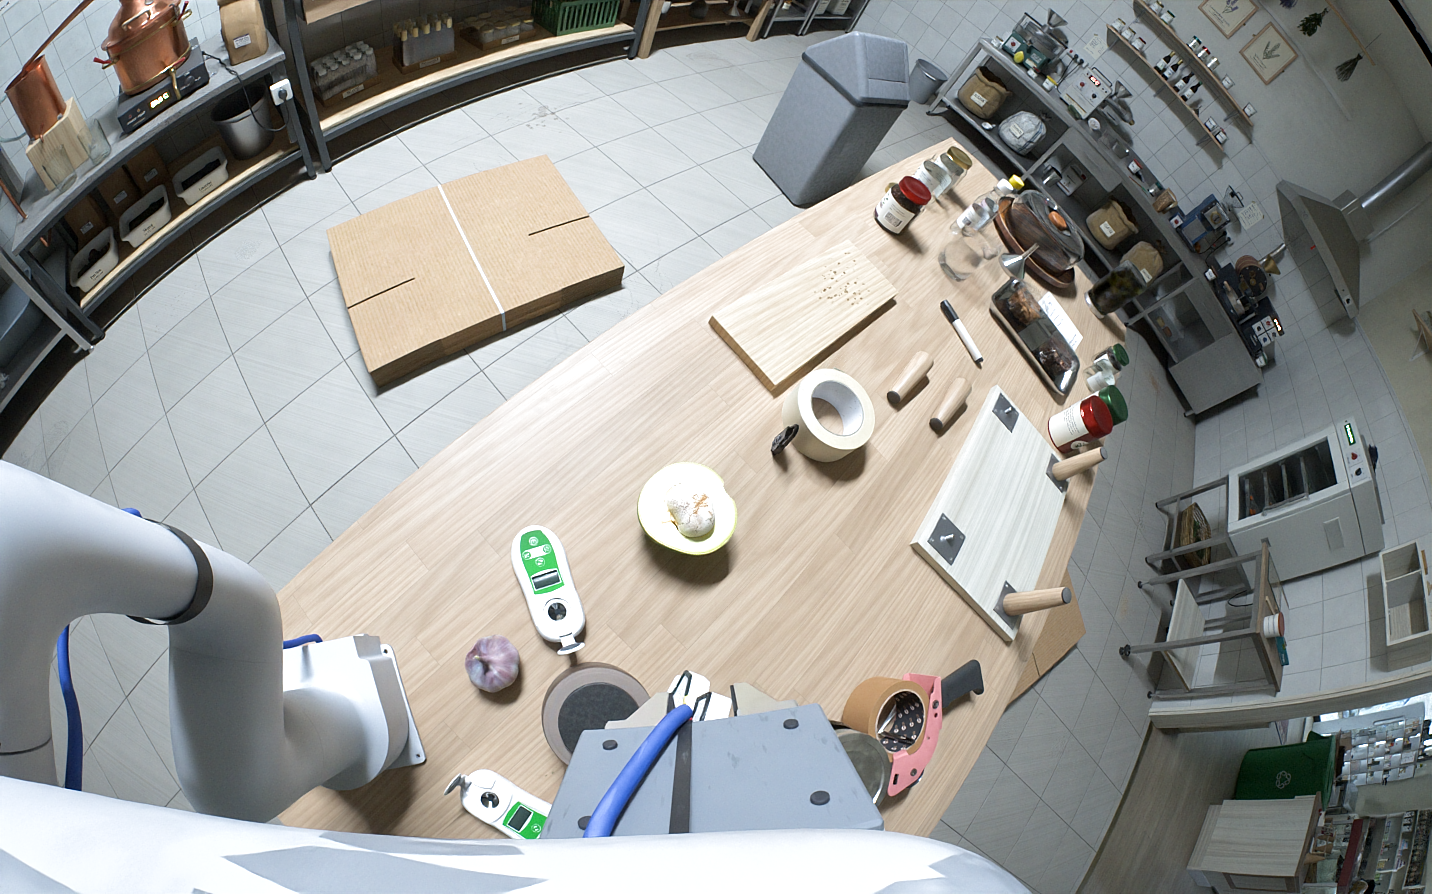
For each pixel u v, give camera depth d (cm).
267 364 118.8
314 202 141.3
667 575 54.7
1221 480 196.7
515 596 48.7
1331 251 148.0
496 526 50.6
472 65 164.7
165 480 94.3
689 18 236.1
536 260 150.6
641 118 207.9
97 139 56.2
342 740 27.9
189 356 107.8
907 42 322.4
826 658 56.8
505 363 146.3
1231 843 141.4
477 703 43.5
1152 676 192.9
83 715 53.9
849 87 158.1
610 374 61.1
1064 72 251.5
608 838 5.1
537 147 182.1
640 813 13.0
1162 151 240.0
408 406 131.8
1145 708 183.9
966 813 138.2
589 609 50.8
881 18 319.2
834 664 56.8
